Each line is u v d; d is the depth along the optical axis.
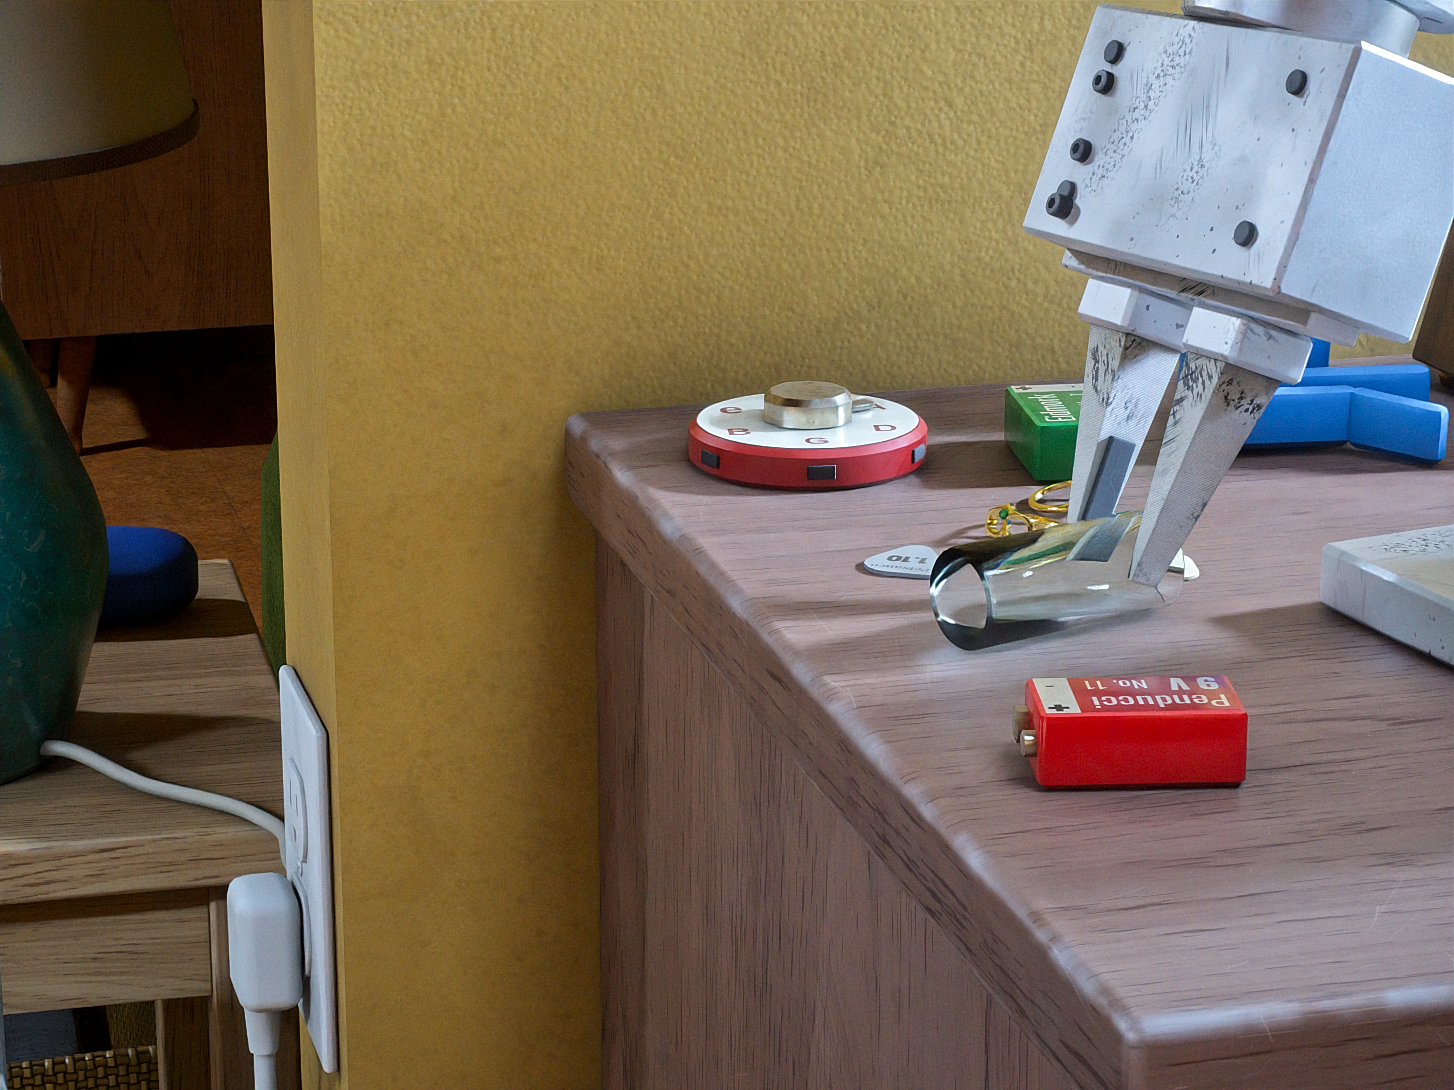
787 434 1.057
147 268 4.068
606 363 1.138
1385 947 0.735
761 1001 0.996
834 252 1.147
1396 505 1.032
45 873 1.508
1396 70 0.874
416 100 1.100
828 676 0.893
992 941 0.772
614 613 1.129
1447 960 0.729
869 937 0.893
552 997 1.191
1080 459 0.949
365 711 1.148
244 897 1.199
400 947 1.173
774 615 0.939
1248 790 0.819
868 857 0.889
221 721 1.646
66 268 4.045
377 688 1.147
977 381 1.171
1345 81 0.869
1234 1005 0.709
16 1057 2.287
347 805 1.155
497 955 1.182
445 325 1.121
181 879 1.522
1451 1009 0.718
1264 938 0.740
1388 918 0.750
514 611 1.152
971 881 0.782
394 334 1.118
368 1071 1.181
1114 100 0.949
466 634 1.150
